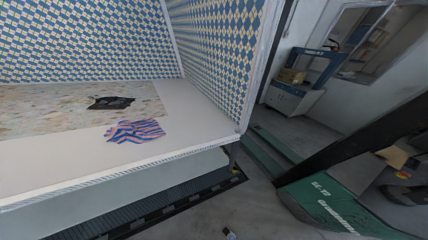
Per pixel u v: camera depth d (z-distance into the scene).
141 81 1.115
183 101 0.884
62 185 0.362
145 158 0.465
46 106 0.659
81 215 0.755
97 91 0.863
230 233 0.829
